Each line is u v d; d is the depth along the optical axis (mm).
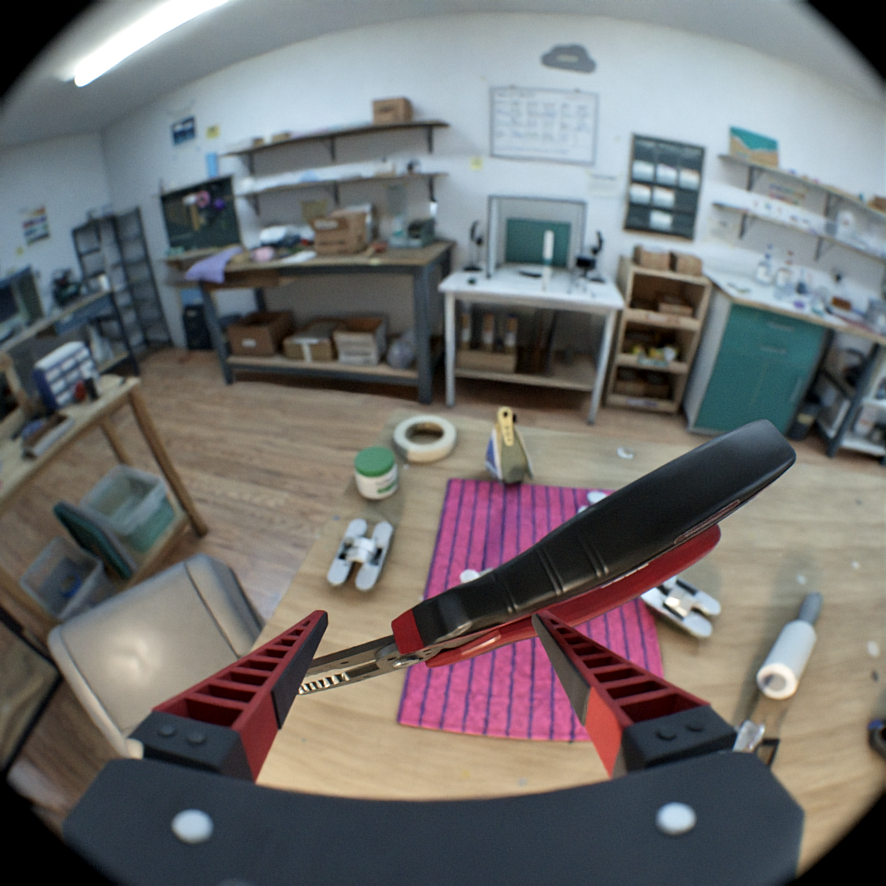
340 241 2100
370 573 518
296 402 2576
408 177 2296
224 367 2735
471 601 120
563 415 2413
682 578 514
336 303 2949
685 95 1590
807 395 2148
